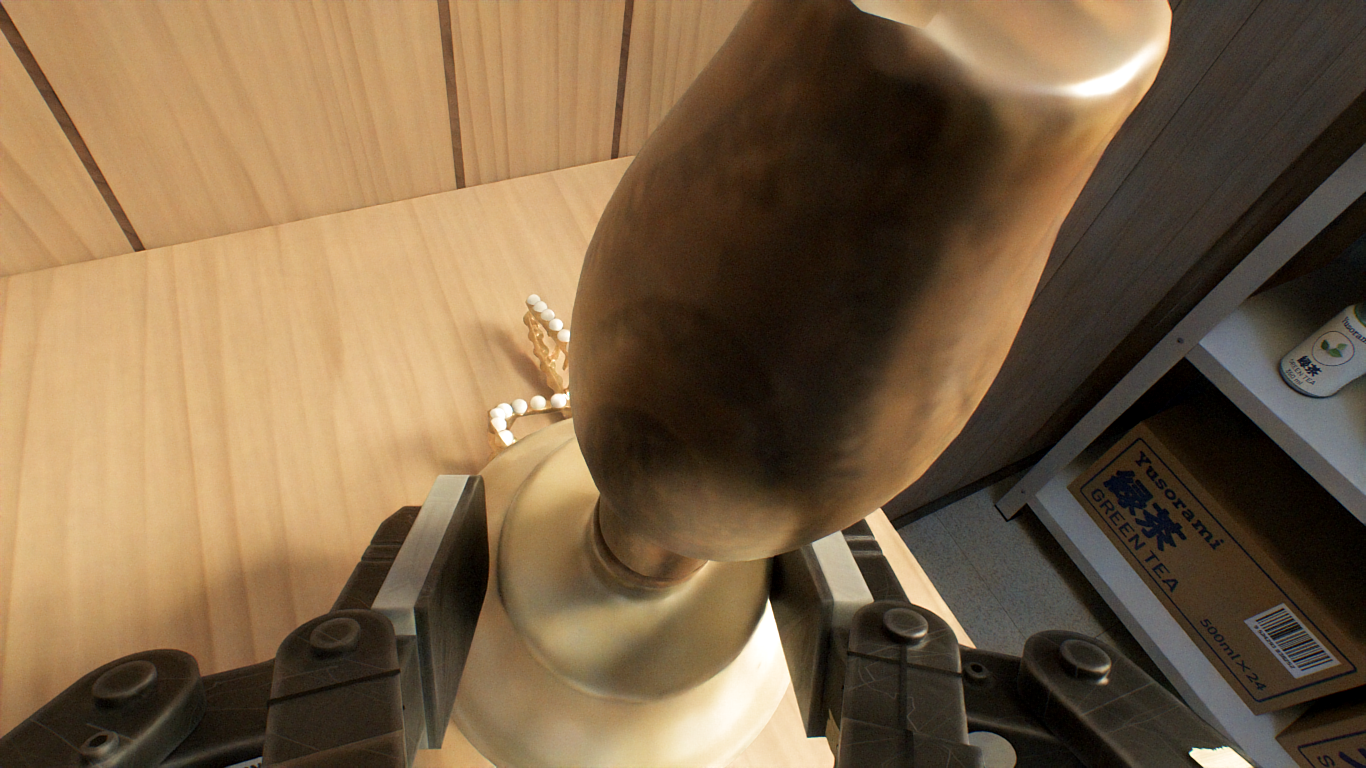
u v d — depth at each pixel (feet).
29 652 0.662
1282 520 3.501
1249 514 3.496
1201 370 3.199
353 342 0.913
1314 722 3.455
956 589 4.174
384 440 0.839
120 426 0.803
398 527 0.374
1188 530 3.679
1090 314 2.995
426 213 1.067
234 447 0.807
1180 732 0.243
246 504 0.771
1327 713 3.467
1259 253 2.866
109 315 0.886
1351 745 3.284
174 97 0.844
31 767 0.220
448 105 1.012
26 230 0.881
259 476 0.791
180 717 0.245
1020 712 0.270
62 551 0.717
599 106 1.126
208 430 0.815
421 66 0.949
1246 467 3.668
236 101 0.877
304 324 0.919
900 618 0.286
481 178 1.127
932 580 4.187
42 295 0.890
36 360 0.836
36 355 0.840
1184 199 2.513
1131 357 3.874
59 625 0.678
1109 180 2.131
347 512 0.781
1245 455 3.717
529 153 1.133
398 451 0.833
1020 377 3.209
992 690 0.280
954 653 0.275
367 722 0.237
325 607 0.720
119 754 0.224
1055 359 3.248
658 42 1.086
